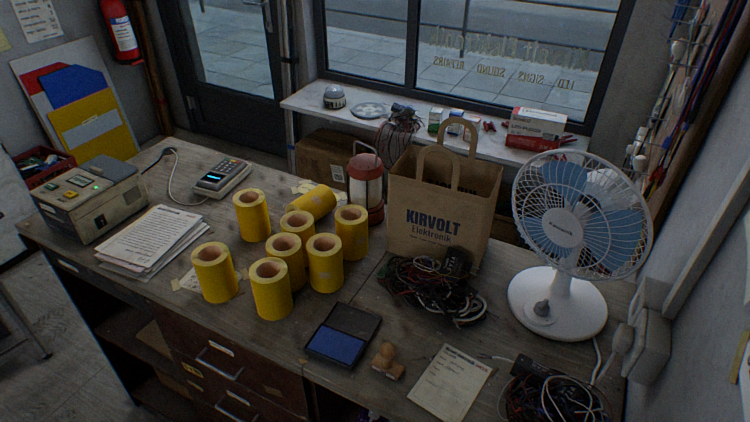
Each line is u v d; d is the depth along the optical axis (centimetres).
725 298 55.9
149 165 149.0
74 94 288.8
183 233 119.8
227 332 99.0
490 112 247.1
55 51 275.2
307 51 270.2
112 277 113.0
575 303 99.5
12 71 259.0
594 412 79.6
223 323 100.0
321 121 293.9
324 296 105.9
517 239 237.0
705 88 87.7
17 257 247.9
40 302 227.9
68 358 203.1
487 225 107.7
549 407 77.1
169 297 105.7
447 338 96.9
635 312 80.2
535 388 84.0
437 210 103.1
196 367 120.8
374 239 121.2
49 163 268.0
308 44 269.1
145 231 120.5
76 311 223.5
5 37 251.1
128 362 173.9
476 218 99.7
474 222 100.6
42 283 237.7
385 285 105.5
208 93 329.9
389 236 114.0
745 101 73.6
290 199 134.8
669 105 138.7
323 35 271.1
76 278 144.4
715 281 61.0
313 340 94.9
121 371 172.2
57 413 183.5
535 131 212.9
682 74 133.2
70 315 221.6
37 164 265.1
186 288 107.7
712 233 63.2
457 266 101.0
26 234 125.6
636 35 188.7
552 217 84.0
